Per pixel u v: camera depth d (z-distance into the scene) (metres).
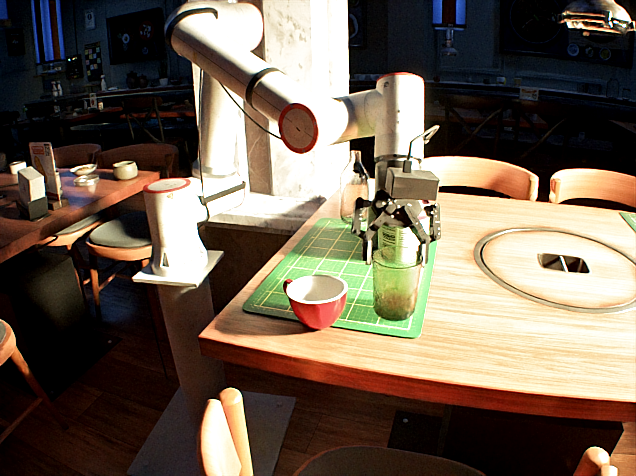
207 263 1.085
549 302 0.705
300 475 0.726
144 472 1.180
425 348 0.613
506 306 0.704
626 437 1.195
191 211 1.011
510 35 4.301
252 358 0.634
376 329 0.657
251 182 1.492
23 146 4.294
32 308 1.464
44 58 4.140
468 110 3.251
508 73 4.536
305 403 1.493
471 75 4.682
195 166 1.053
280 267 0.856
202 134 1.007
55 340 1.583
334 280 0.686
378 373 0.572
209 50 0.723
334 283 0.688
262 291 0.772
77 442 1.278
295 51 1.234
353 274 0.822
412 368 0.574
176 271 1.013
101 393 1.514
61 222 1.190
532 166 2.804
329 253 0.910
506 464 0.887
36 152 1.246
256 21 0.899
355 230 0.665
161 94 5.228
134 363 1.691
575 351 0.578
